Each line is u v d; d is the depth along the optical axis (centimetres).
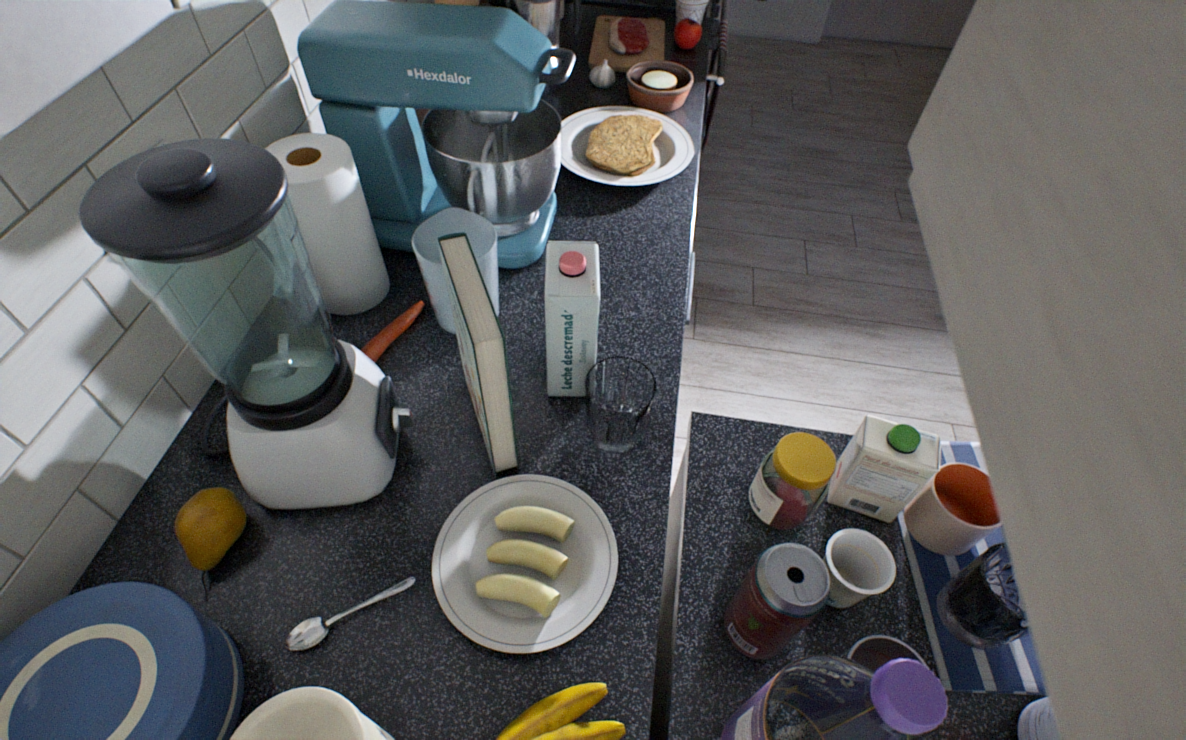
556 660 62.8
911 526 71.1
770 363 206.5
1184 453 9.1
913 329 218.5
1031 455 12.4
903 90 326.1
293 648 62.0
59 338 59.8
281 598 65.7
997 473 13.5
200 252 44.0
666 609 77.5
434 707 59.8
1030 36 14.7
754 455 78.6
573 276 70.4
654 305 94.5
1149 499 9.5
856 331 217.0
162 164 45.7
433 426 79.7
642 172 112.0
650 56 142.0
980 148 16.3
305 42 78.4
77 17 22.4
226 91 77.2
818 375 204.0
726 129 296.3
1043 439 12.2
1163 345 9.7
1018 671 63.3
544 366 86.4
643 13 159.9
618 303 94.5
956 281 16.5
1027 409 12.8
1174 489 9.1
